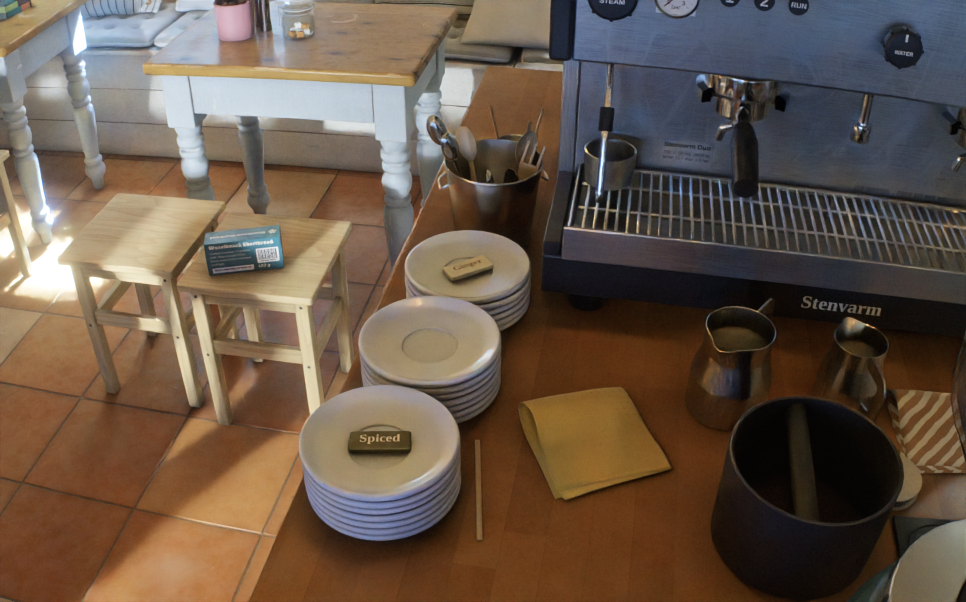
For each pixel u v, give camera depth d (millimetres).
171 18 3419
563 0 927
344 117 2387
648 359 1109
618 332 1152
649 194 1141
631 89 1142
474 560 866
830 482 916
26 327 2656
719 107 1028
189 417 2353
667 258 1057
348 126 3325
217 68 2319
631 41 944
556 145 1570
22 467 2182
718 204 1185
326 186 3339
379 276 2875
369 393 945
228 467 2209
